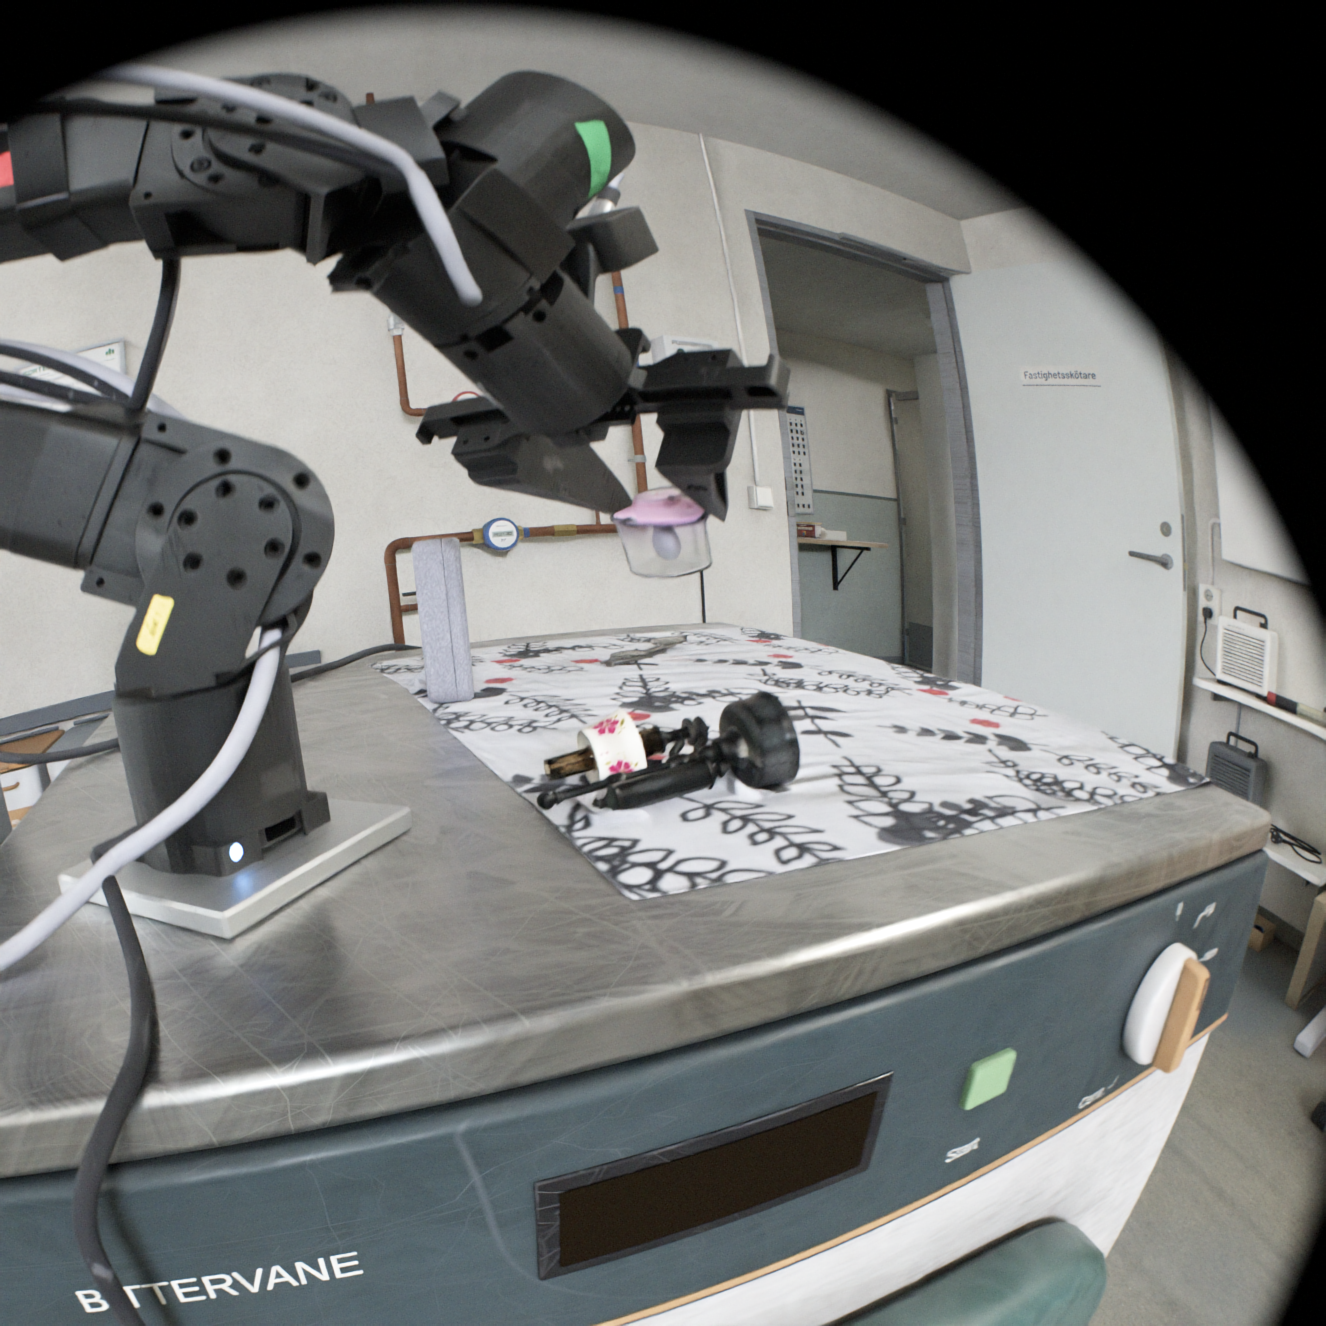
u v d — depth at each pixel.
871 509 4.673
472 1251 0.207
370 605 2.063
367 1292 0.205
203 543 0.211
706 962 0.199
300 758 0.276
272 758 0.259
